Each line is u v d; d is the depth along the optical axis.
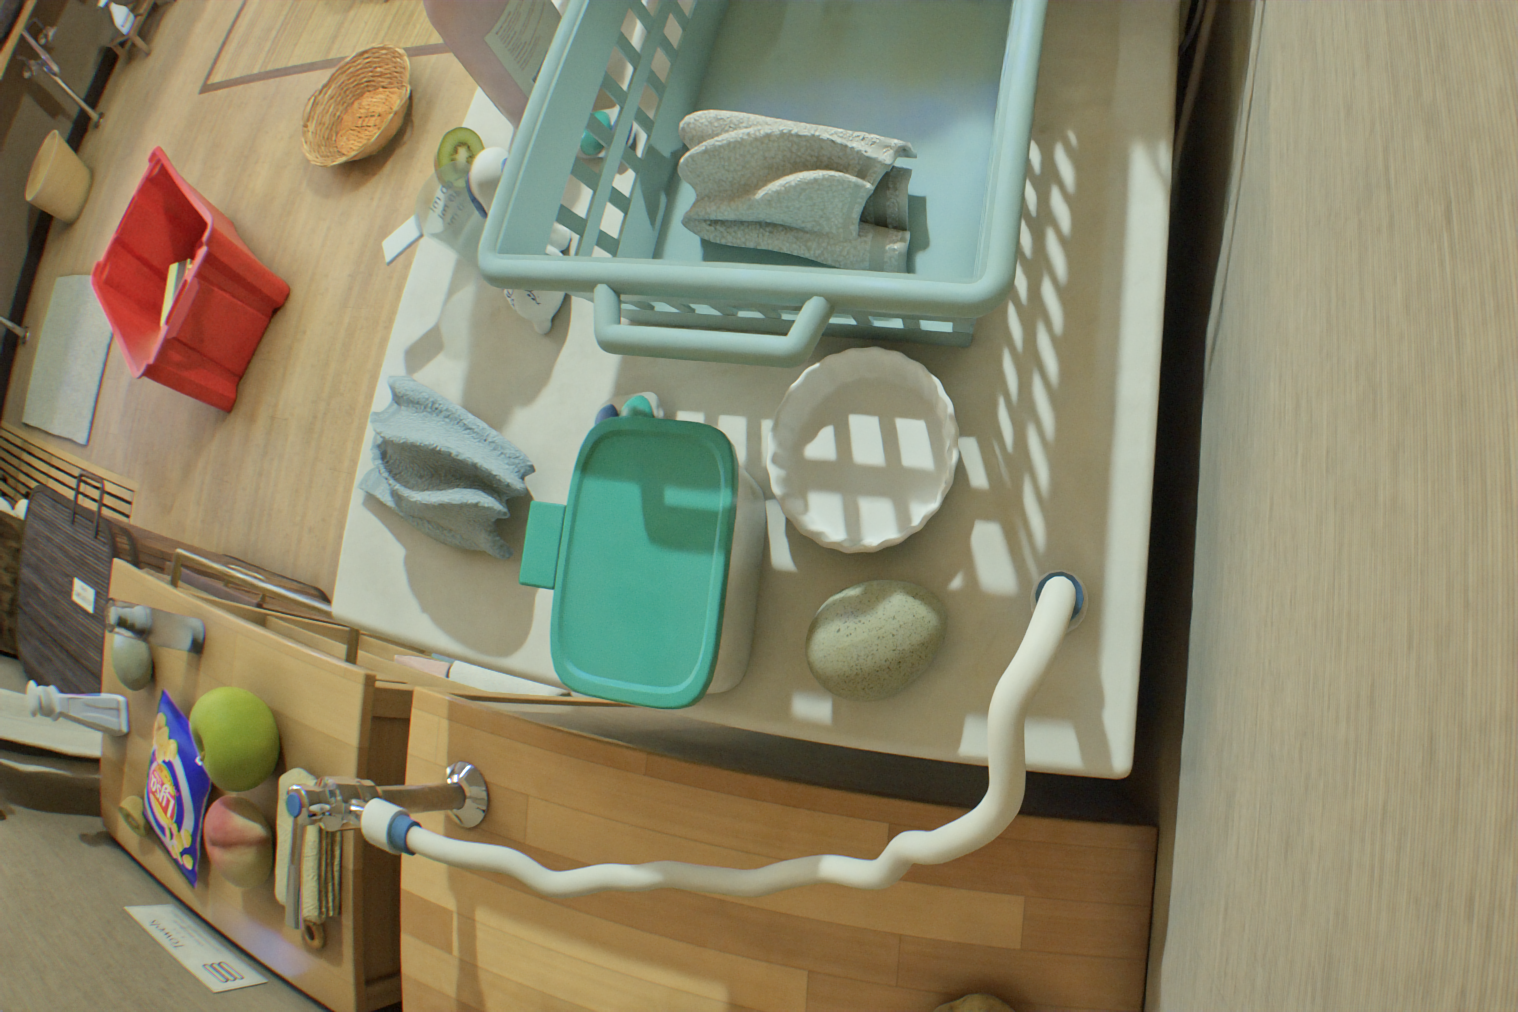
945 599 0.485
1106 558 0.496
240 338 1.408
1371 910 0.203
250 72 1.703
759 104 0.564
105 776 0.489
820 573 0.485
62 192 1.418
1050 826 0.608
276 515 1.375
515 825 0.575
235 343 1.395
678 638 0.399
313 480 1.404
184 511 1.347
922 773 0.875
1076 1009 0.570
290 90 1.682
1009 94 0.421
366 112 1.652
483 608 0.463
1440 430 0.203
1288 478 0.352
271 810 0.527
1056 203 0.557
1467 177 0.195
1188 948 0.441
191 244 1.470
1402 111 0.243
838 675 0.419
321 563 1.359
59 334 1.418
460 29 0.433
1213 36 0.731
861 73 0.574
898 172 0.533
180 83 1.699
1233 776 0.391
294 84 1.688
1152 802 0.673
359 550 0.465
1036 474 0.507
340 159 1.516
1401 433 0.229
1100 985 0.576
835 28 0.585
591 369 0.510
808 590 0.481
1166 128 0.578
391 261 0.469
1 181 1.171
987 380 0.522
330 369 1.474
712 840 0.588
